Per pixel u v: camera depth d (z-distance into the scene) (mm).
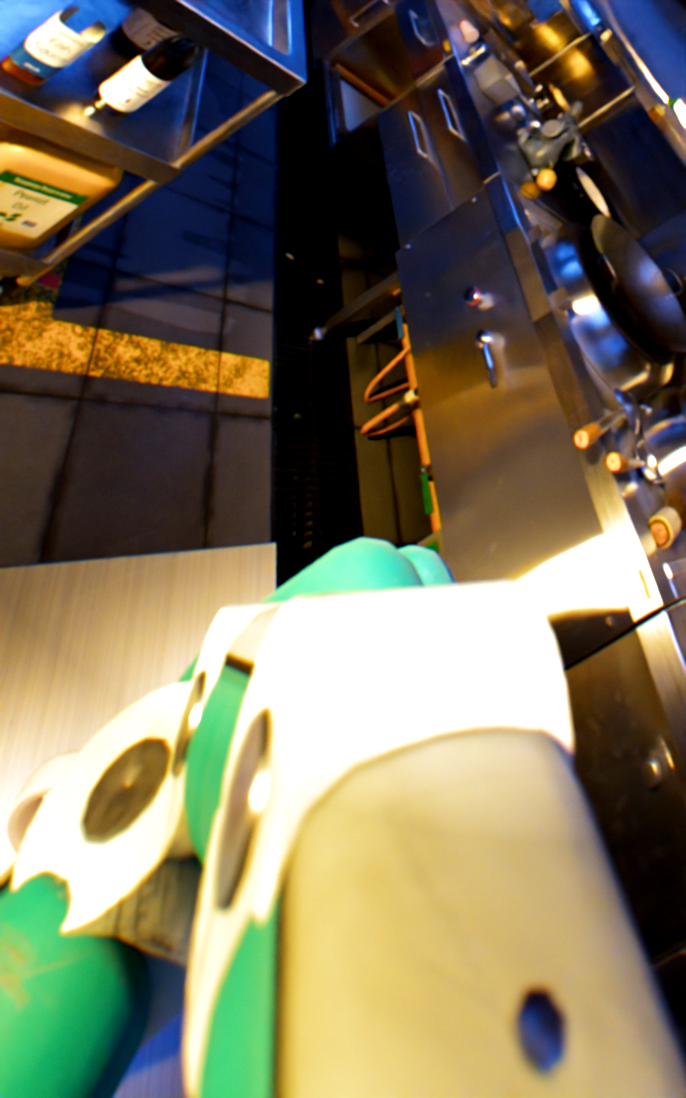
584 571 1035
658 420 1463
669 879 792
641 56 2906
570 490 1119
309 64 2797
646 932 776
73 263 1257
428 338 1465
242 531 1219
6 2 942
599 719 916
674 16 2954
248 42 905
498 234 1546
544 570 1064
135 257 1391
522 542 1106
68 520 988
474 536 1153
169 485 1153
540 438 1199
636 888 801
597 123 2649
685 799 827
